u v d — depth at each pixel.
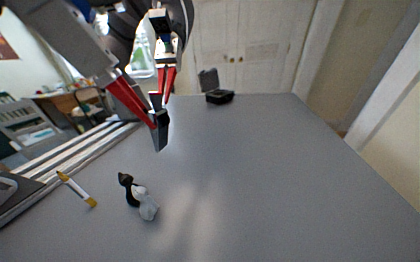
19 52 2.243
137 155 0.574
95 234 0.321
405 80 0.457
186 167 0.482
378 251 0.246
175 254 0.273
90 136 0.738
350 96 1.509
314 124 0.640
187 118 0.857
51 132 1.551
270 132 0.620
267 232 0.289
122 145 0.657
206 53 1.720
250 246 0.271
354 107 1.540
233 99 1.091
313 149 0.494
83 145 0.619
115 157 0.578
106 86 0.186
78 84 2.502
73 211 0.379
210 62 1.767
